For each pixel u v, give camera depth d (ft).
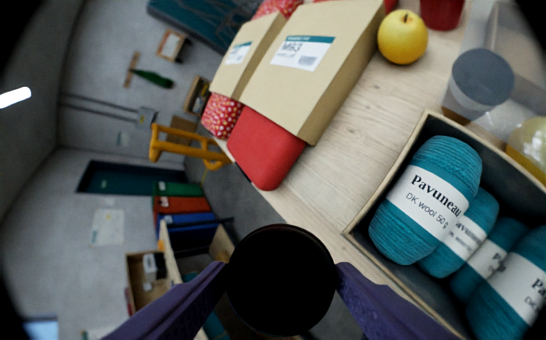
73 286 1.824
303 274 0.218
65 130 4.370
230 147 1.172
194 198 7.178
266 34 1.060
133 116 7.207
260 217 5.182
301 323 0.173
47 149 3.356
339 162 0.822
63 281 1.668
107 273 2.910
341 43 0.602
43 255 1.555
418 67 0.536
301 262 0.229
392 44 0.486
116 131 6.852
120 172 7.338
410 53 0.469
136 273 3.583
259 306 0.199
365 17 0.510
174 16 4.679
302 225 0.933
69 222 2.943
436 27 0.412
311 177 0.929
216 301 0.198
